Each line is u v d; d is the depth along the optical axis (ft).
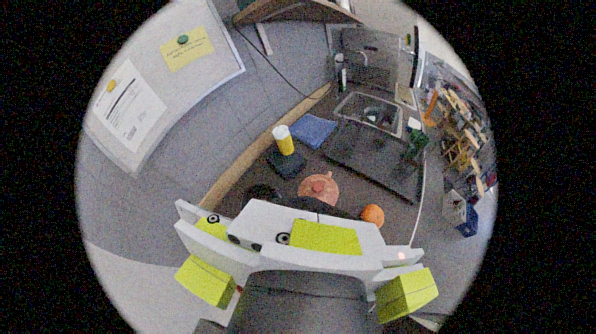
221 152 1.281
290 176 1.315
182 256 1.313
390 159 1.128
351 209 1.043
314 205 0.318
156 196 0.819
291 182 1.359
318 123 1.683
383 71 1.490
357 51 0.958
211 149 1.165
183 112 0.713
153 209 0.814
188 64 0.499
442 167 2.876
